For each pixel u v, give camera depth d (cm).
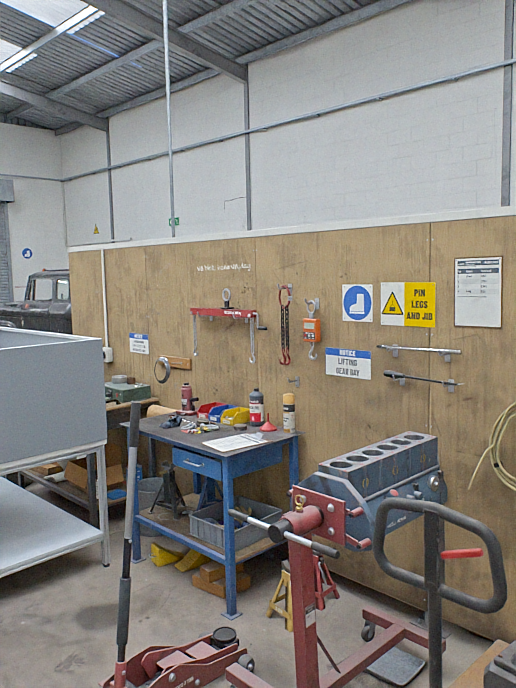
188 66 1148.7
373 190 928.3
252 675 248.5
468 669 250.8
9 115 1501.2
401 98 879.7
